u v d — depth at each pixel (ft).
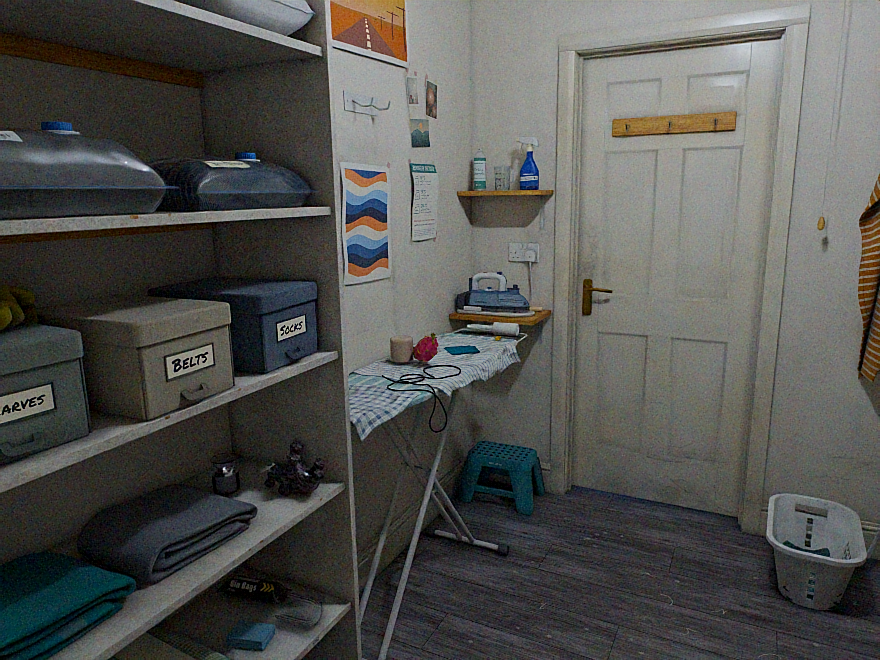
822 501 8.064
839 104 7.372
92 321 3.337
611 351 9.442
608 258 9.207
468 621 7.032
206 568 3.878
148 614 3.459
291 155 4.636
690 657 6.439
